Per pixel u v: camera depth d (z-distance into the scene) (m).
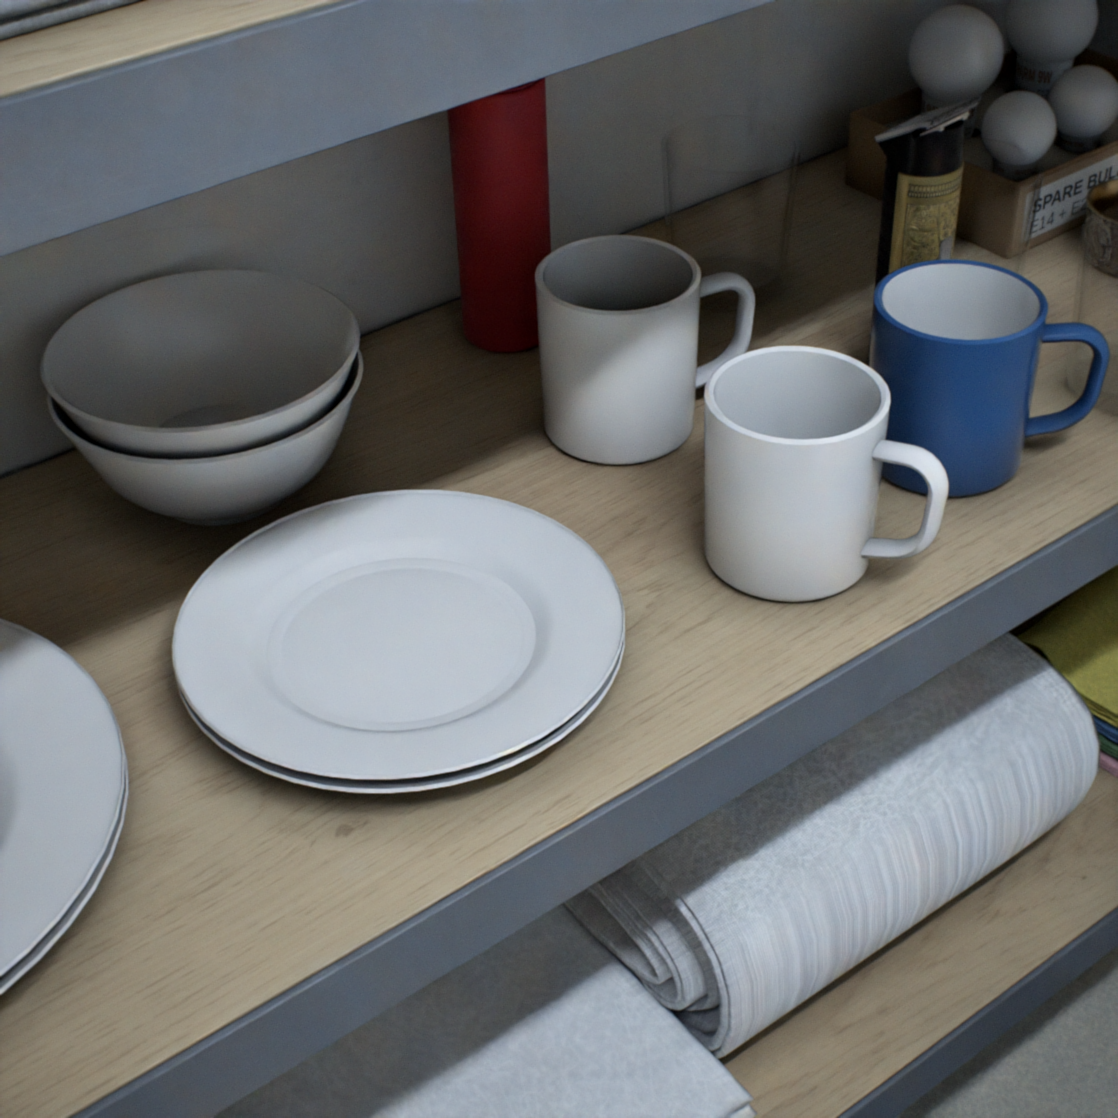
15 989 0.681
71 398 0.891
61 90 0.451
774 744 0.808
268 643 0.814
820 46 1.202
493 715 0.763
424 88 0.520
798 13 1.175
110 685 0.818
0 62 0.461
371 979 0.703
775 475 0.807
